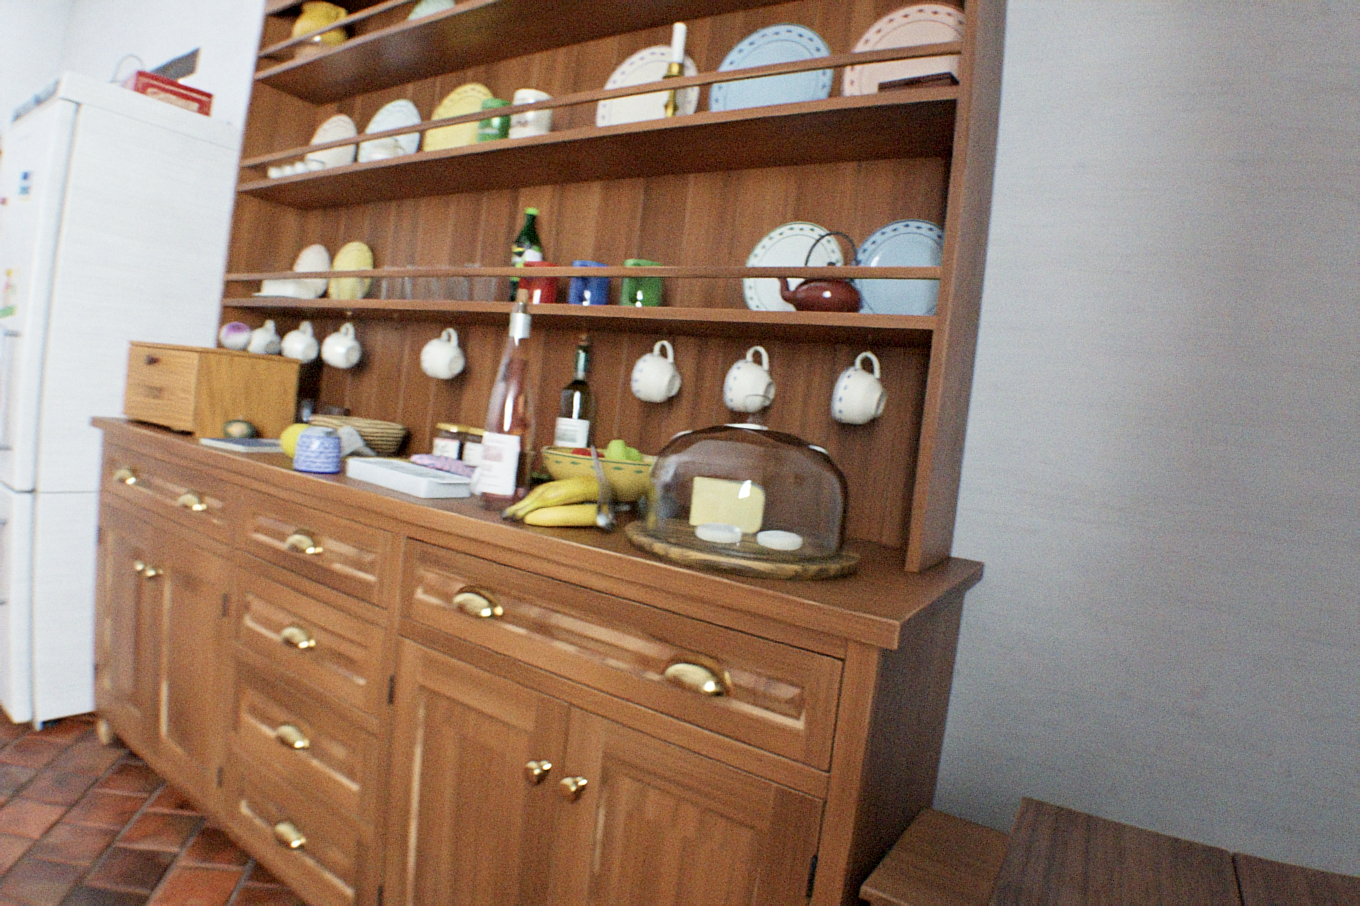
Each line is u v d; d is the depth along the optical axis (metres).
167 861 1.464
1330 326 0.974
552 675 1.015
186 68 2.795
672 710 0.916
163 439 1.595
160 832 1.561
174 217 2.052
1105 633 1.121
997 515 1.212
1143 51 1.108
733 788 0.870
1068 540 1.155
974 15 1.019
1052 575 1.165
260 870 1.508
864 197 1.333
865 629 0.769
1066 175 1.169
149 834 1.543
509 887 1.058
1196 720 1.047
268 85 2.080
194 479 1.561
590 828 0.976
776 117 1.189
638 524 1.065
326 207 2.175
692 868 0.895
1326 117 0.973
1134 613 1.101
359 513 1.244
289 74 1.991
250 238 2.112
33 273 1.754
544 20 1.594
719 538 0.961
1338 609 0.957
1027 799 0.597
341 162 2.130
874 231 1.322
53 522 1.859
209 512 1.536
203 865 1.487
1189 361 1.073
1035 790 1.162
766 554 0.914
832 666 0.813
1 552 1.834
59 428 1.852
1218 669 1.036
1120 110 1.127
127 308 1.973
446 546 1.131
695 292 1.509
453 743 1.115
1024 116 1.204
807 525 1.369
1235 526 1.034
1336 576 0.961
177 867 1.454
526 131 1.545
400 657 1.181
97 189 1.859
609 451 1.304
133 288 1.980
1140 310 1.110
